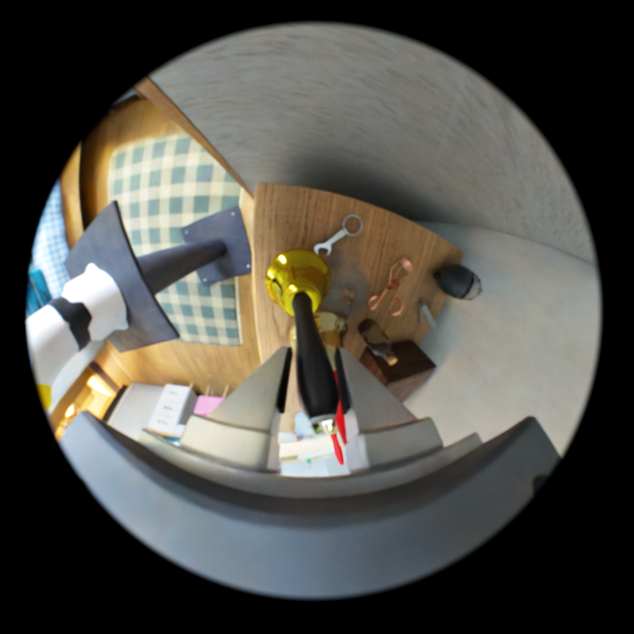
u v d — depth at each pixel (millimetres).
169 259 345
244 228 806
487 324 210
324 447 580
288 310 129
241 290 1035
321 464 1225
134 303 193
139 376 1231
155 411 931
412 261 232
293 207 158
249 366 1475
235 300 1060
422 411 357
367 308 266
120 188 341
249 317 1169
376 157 131
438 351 343
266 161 176
